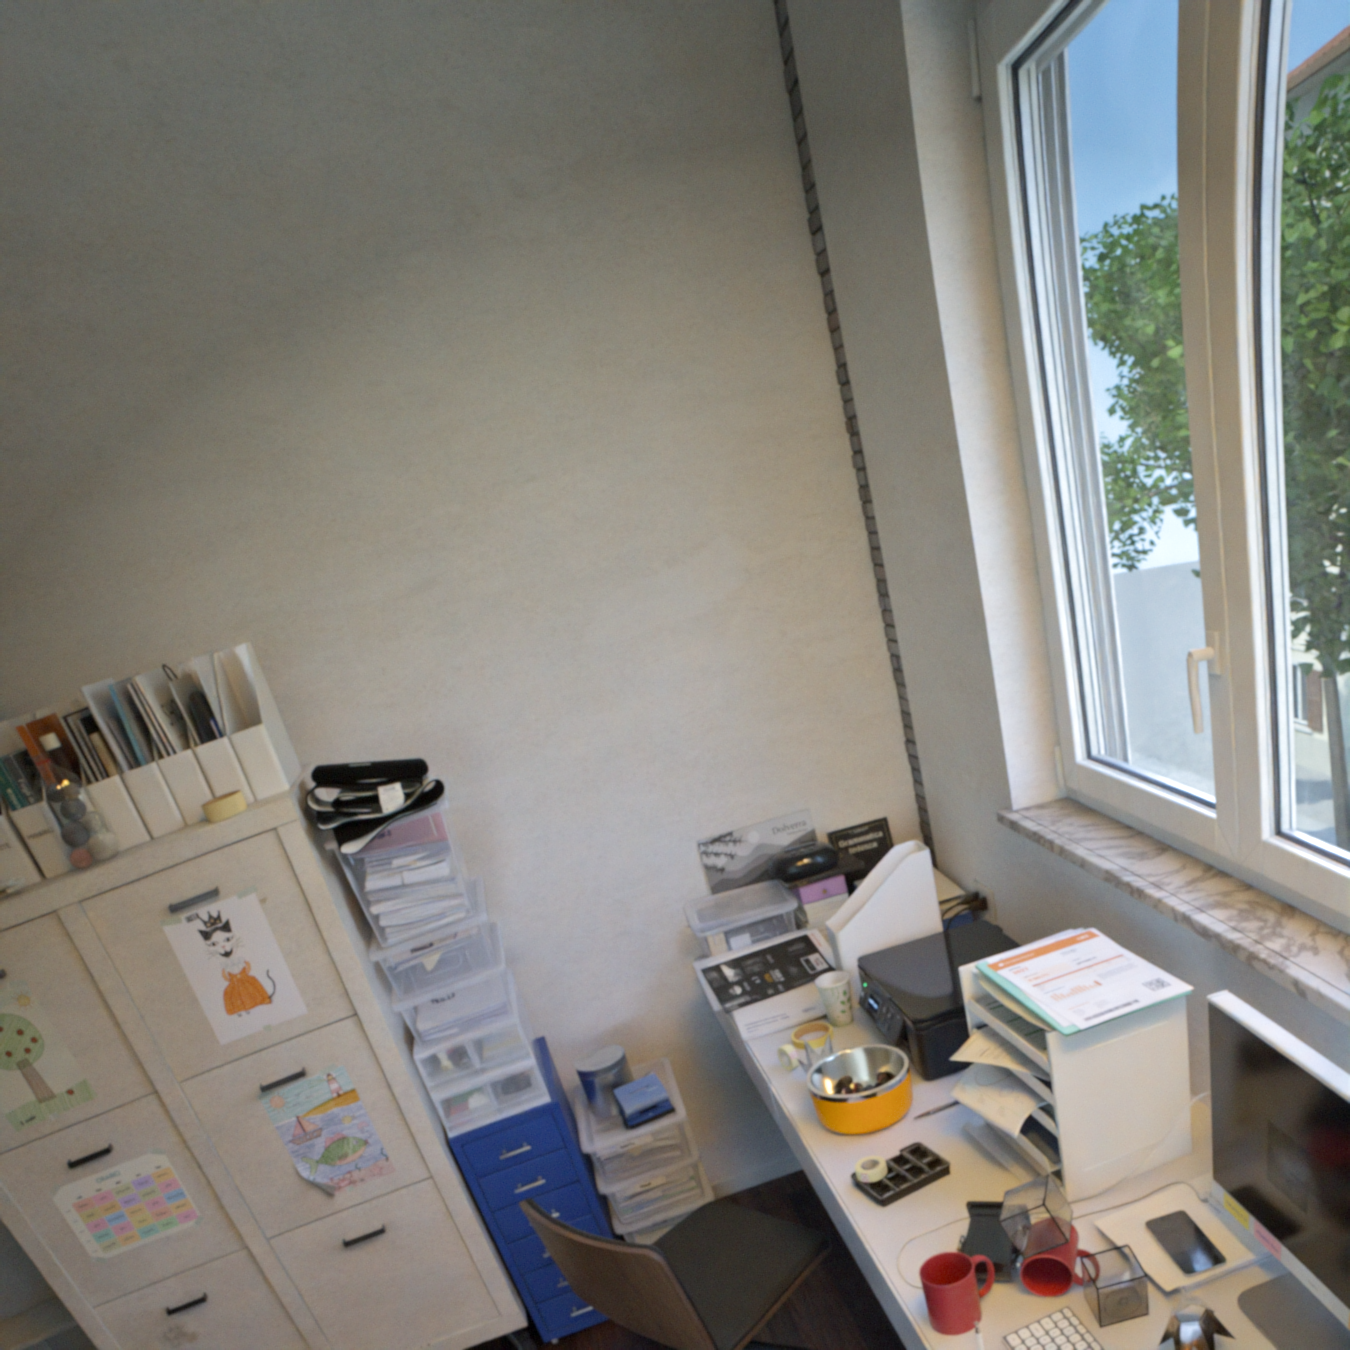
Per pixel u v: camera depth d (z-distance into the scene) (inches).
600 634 99.67
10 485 77.44
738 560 99.96
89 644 84.53
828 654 108.00
